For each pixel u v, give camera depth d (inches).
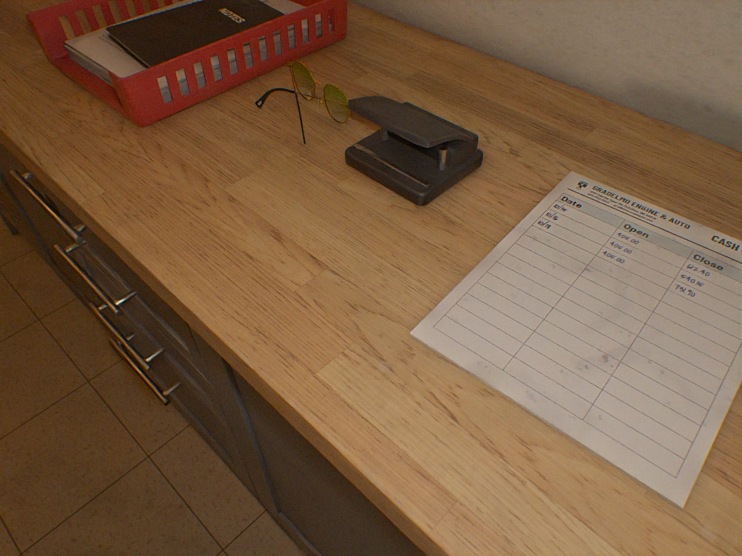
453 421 15.58
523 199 22.17
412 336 17.56
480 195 22.37
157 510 49.46
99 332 63.07
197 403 39.29
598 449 14.85
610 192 22.24
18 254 71.80
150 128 25.93
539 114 26.47
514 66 29.76
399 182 21.98
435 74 29.23
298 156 24.30
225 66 27.28
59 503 49.96
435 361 16.95
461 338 17.38
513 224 21.16
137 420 55.51
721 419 15.42
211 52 26.30
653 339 17.30
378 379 16.53
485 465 14.70
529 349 17.08
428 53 30.88
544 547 13.30
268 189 22.75
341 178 23.21
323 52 31.07
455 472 14.57
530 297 18.51
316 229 21.07
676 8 23.27
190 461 52.55
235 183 23.04
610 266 19.45
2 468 52.23
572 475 14.49
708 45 23.17
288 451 28.34
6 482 51.31
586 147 24.59
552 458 14.81
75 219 34.02
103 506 49.75
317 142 25.03
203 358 29.26
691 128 25.43
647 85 25.78
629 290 18.68
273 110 26.92
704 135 25.20
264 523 48.62
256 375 16.97
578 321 17.80
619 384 16.21
